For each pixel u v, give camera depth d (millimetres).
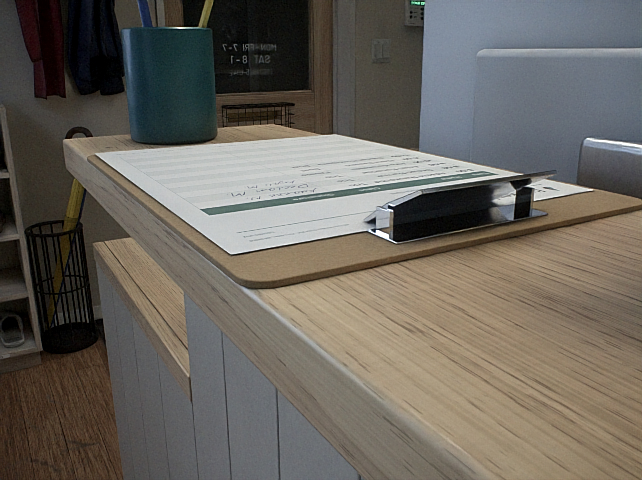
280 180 365
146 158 441
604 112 422
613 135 418
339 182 358
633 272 222
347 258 230
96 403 2016
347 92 3006
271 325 195
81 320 2358
